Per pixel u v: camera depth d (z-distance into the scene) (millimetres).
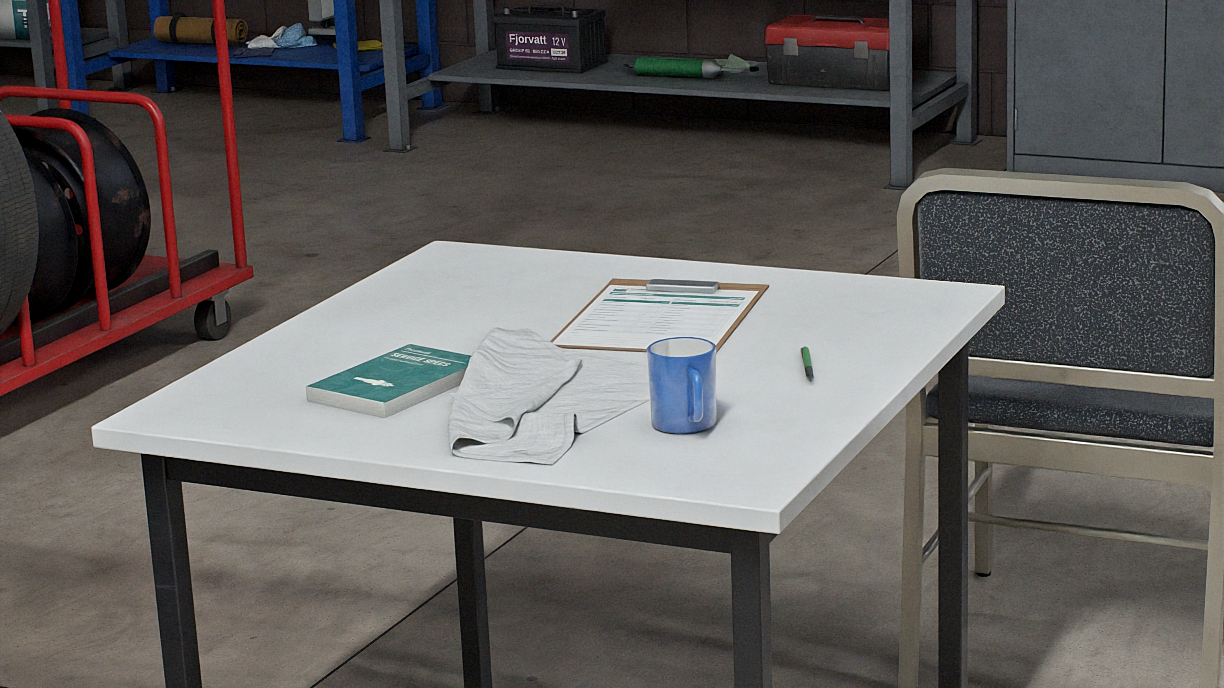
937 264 3670
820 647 4075
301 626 4248
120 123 8306
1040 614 4161
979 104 7551
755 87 7387
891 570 4370
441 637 4179
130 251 5603
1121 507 4607
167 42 8553
